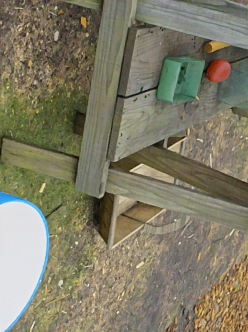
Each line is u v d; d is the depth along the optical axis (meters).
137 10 1.763
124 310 3.062
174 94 2.025
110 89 1.797
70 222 2.410
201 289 3.921
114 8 1.740
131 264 2.971
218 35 1.743
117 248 2.801
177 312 3.701
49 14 1.950
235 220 1.872
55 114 2.128
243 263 4.547
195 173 2.059
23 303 0.479
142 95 1.861
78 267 2.563
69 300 2.581
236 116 3.541
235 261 4.362
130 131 1.865
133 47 1.745
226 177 2.013
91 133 1.846
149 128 1.959
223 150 3.535
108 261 2.764
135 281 3.072
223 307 4.472
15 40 1.863
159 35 1.840
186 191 1.875
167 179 2.796
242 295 4.763
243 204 1.870
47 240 0.474
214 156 3.452
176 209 1.895
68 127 2.215
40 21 1.927
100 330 2.897
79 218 2.453
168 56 1.923
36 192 2.178
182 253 3.472
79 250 2.531
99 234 2.542
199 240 3.632
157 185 1.885
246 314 5.064
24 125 2.010
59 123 2.165
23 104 1.975
